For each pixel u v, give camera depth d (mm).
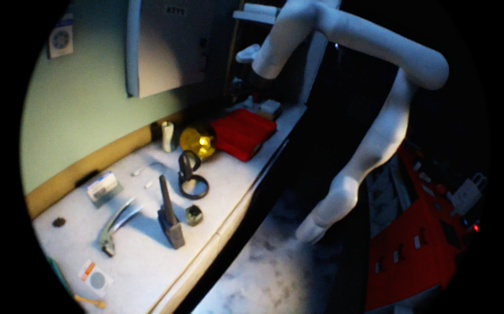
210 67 772
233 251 1201
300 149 2634
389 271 759
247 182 622
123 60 383
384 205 1494
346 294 1004
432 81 225
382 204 1501
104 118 408
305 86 1521
